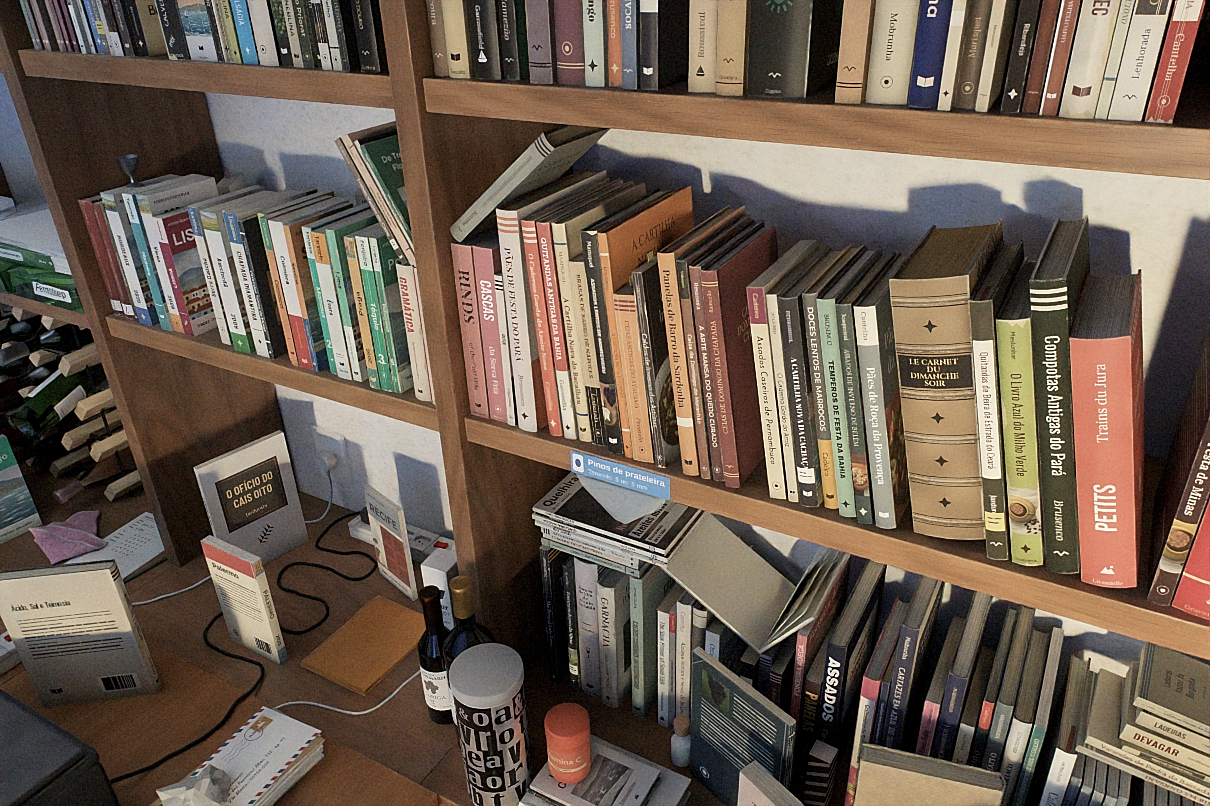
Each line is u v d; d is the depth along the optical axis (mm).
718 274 887
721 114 797
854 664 1198
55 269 1535
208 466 1581
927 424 843
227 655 1513
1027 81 684
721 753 1194
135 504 1929
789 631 1156
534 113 895
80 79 1242
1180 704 960
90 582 1317
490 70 917
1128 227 934
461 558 1259
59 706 1417
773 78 776
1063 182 946
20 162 1952
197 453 1706
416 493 1752
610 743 1295
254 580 1411
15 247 1572
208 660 1509
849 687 1204
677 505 1279
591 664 1382
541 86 878
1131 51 638
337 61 1007
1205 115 664
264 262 1264
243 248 1243
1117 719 1021
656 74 830
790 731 1060
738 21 767
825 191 1079
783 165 1091
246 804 1198
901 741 1163
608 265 945
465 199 1053
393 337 1172
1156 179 903
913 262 845
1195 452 742
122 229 1366
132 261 1390
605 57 852
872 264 924
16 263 1599
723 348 914
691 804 1236
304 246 1204
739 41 774
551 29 865
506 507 1286
